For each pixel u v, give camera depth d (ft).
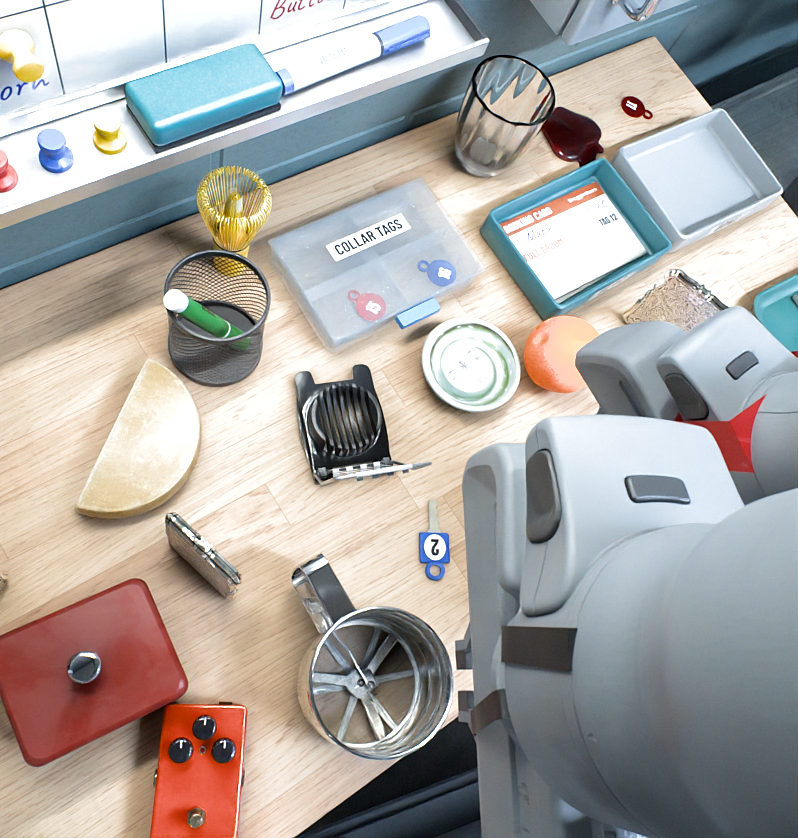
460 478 2.353
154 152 1.749
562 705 0.689
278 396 2.305
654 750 0.589
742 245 2.913
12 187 1.639
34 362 2.175
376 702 2.078
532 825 0.920
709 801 0.525
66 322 2.232
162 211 2.367
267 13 1.810
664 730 0.561
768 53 4.250
